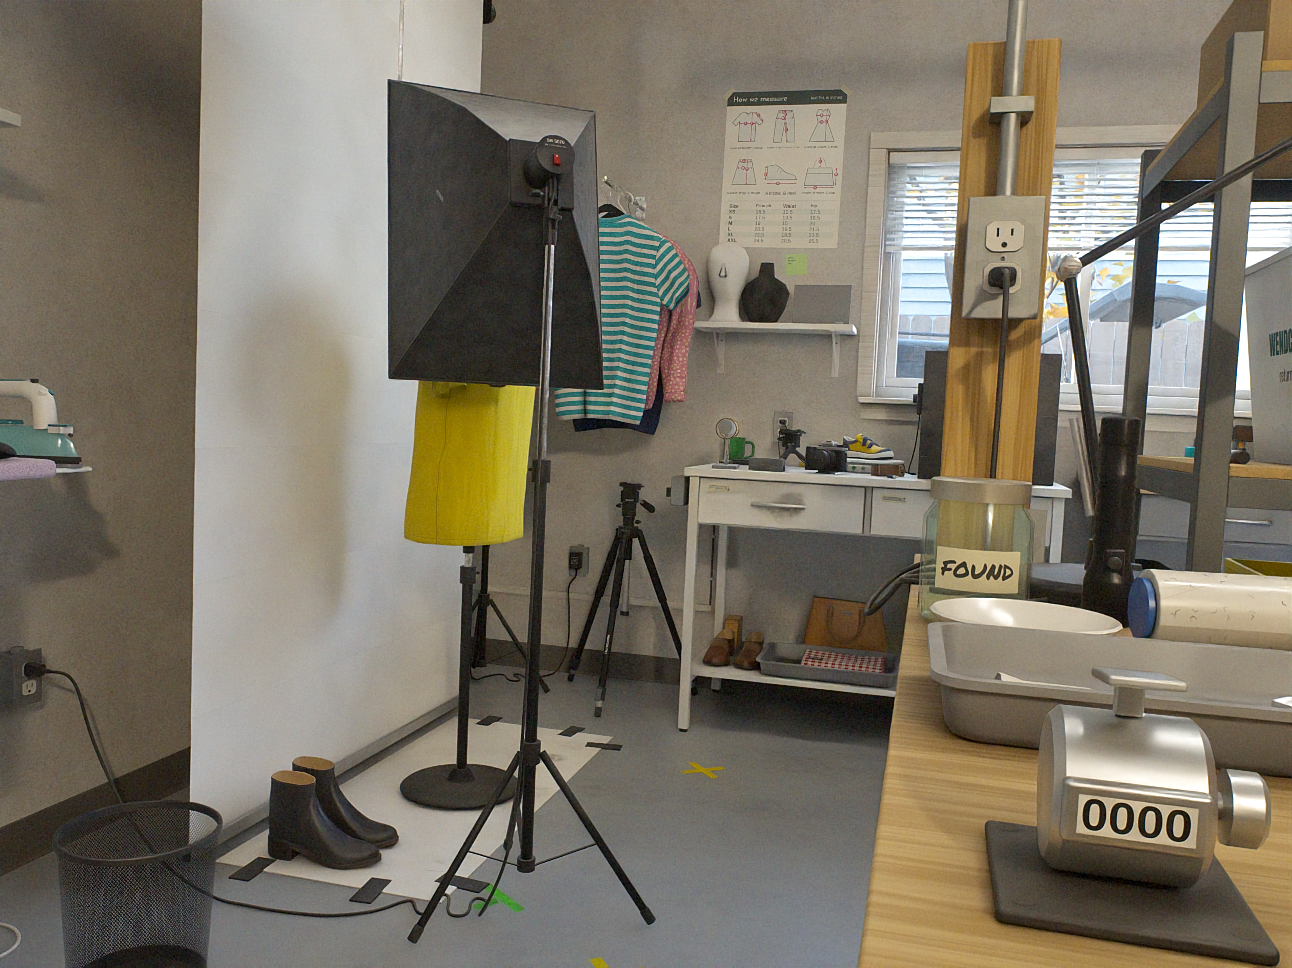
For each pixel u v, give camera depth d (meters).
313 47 2.514
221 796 2.349
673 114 3.933
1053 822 0.298
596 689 3.572
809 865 2.442
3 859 2.214
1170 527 3.028
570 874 2.338
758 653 3.547
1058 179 3.618
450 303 2.237
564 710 3.629
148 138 2.495
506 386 2.621
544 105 2.567
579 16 4.010
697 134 3.913
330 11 2.573
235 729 2.383
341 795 2.458
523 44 4.076
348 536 2.802
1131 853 0.292
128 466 2.498
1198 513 1.154
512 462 2.690
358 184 2.744
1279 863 0.341
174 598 2.680
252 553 2.405
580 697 3.805
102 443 2.415
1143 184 1.594
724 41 3.868
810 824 2.693
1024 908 0.290
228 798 2.373
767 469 3.357
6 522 2.175
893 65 3.713
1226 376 1.140
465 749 2.804
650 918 2.104
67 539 2.333
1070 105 3.567
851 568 3.846
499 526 2.654
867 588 3.835
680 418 3.988
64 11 2.237
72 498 2.340
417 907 2.152
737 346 3.915
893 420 3.778
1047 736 0.319
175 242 2.605
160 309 2.569
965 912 0.297
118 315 2.439
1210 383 1.144
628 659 4.091
